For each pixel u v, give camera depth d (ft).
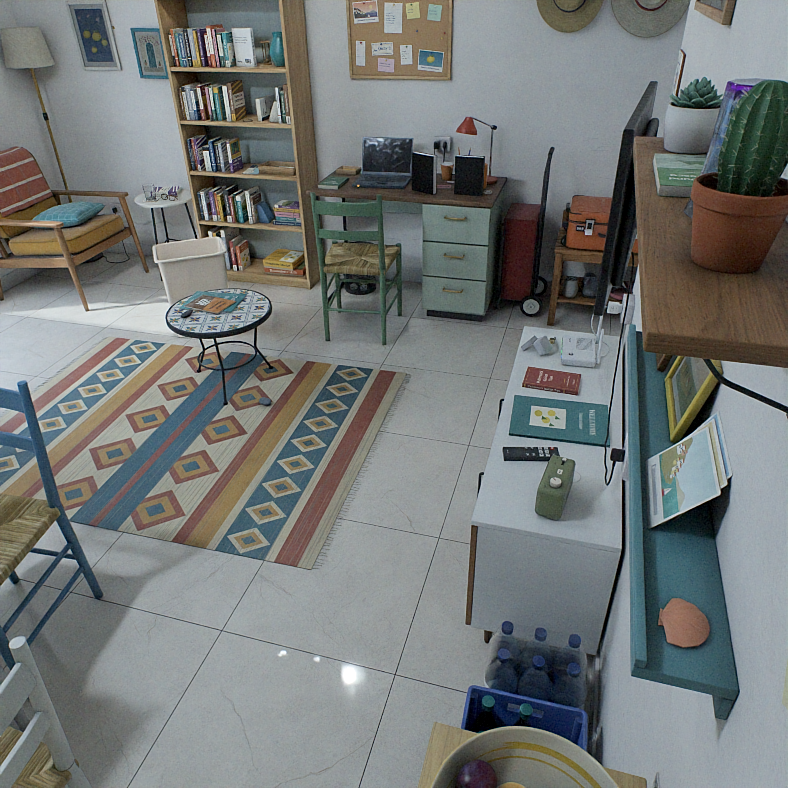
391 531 8.298
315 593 7.496
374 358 11.997
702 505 2.943
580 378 7.717
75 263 13.572
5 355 12.379
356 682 6.549
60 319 13.632
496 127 12.312
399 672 6.632
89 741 6.100
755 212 1.861
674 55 11.214
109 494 8.980
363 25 12.322
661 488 2.955
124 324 13.376
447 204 11.874
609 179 12.575
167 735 6.133
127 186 15.734
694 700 2.742
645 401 3.651
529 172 12.925
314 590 7.533
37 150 15.314
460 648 6.852
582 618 6.117
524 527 5.762
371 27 12.302
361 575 7.705
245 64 12.662
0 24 13.936
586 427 6.930
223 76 13.566
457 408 10.581
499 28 11.740
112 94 14.560
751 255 1.965
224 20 12.957
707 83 3.146
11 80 14.384
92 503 8.834
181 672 6.683
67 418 10.547
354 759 5.911
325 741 6.054
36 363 12.098
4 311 14.016
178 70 12.812
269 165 13.934
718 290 1.914
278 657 6.806
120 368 11.855
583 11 11.112
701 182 2.043
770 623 2.009
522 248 12.604
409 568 7.780
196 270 12.192
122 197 14.670
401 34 12.220
